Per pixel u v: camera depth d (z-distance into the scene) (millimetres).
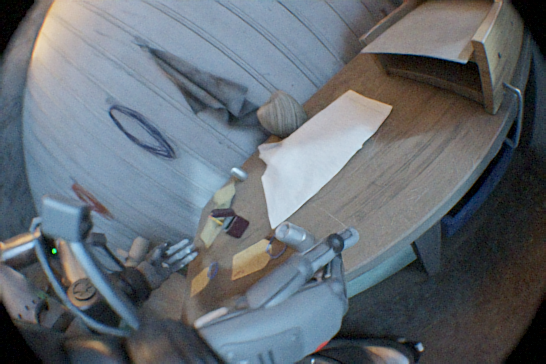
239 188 538
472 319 231
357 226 194
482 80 80
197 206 790
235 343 56
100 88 422
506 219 303
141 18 323
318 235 231
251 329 62
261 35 437
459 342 207
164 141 556
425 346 326
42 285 659
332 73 522
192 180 705
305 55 484
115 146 568
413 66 216
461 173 118
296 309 72
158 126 558
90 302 103
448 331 292
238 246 362
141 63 420
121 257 1041
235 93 495
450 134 143
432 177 146
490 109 91
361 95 328
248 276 283
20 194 403
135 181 676
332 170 275
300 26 426
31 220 594
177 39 404
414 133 189
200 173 693
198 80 442
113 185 671
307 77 526
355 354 338
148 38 375
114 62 384
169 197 745
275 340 60
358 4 369
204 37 415
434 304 433
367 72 357
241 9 379
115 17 282
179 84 473
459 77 131
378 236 166
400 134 208
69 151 519
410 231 142
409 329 444
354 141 264
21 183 408
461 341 202
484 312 198
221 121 586
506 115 72
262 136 634
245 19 397
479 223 357
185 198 757
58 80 312
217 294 314
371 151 237
